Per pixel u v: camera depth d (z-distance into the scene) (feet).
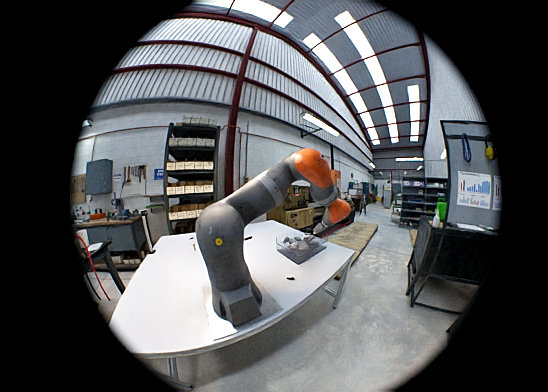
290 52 9.462
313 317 2.691
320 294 3.703
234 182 8.073
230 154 7.299
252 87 7.701
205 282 1.547
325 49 9.236
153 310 0.575
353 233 8.974
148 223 4.317
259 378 0.752
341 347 1.467
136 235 2.923
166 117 4.196
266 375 0.855
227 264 0.922
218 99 6.267
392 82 9.696
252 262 2.399
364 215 16.128
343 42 6.922
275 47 7.896
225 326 0.832
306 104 12.117
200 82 4.992
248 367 1.008
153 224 4.561
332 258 2.496
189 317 0.790
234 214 1.090
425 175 20.745
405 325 1.233
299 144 11.728
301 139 11.857
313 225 7.851
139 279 0.888
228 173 7.386
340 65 11.645
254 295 1.282
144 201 4.114
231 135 7.121
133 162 3.291
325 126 8.606
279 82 9.308
